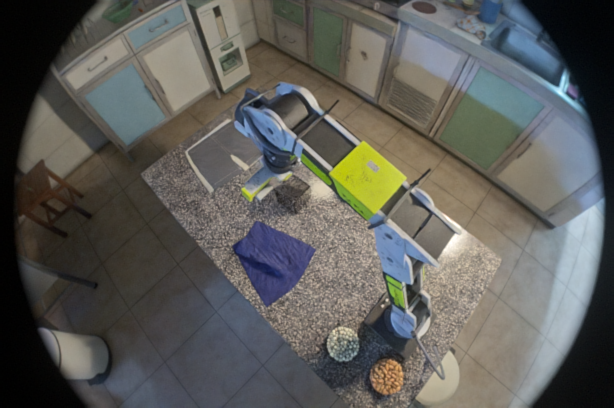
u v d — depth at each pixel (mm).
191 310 1457
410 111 1853
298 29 2045
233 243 768
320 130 336
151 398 1248
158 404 1236
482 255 733
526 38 1265
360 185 312
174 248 1622
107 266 1574
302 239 769
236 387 1282
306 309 684
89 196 1810
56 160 1761
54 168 1781
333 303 689
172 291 1505
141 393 1257
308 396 1260
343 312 679
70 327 1399
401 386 597
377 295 695
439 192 1755
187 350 1362
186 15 1516
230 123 967
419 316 524
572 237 1578
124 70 1457
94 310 1451
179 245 1631
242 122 415
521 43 1309
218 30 1773
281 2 1954
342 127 339
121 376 1291
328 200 824
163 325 1420
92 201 1790
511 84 1221
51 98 1467
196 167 886
